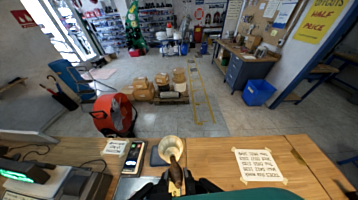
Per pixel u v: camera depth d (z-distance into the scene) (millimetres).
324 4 982
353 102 1797
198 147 565
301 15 1239
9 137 586
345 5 817
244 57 1712
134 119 1808
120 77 3220
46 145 601
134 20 4336
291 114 1731
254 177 441
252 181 431
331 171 421
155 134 1593
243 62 1739
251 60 1647
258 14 1992
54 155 556
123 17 3955
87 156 550
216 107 1974
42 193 342
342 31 897
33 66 1588
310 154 489
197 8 5360
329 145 1269
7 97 1278
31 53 1555
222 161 503
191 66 3568
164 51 4473
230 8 2589
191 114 1872
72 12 3119
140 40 4938
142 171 487
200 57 4259
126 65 4026
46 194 340
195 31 5868
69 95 2205
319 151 495
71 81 2008
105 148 583
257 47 1719
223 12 5307
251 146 549
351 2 770
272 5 1648
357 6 736
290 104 1918
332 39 960
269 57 1690
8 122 1277
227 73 2373
